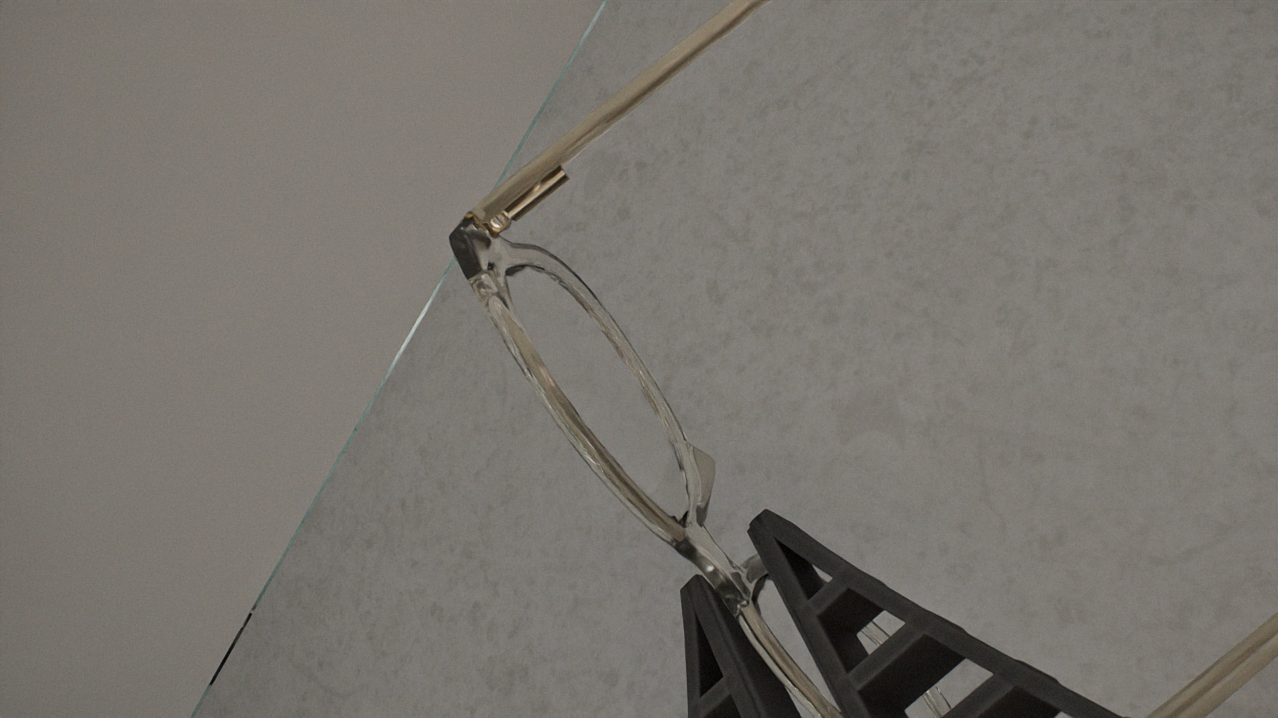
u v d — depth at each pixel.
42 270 0.380
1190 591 0.324
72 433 0.419
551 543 0.449
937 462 0.374
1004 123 0.389
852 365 0.398
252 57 0.398
